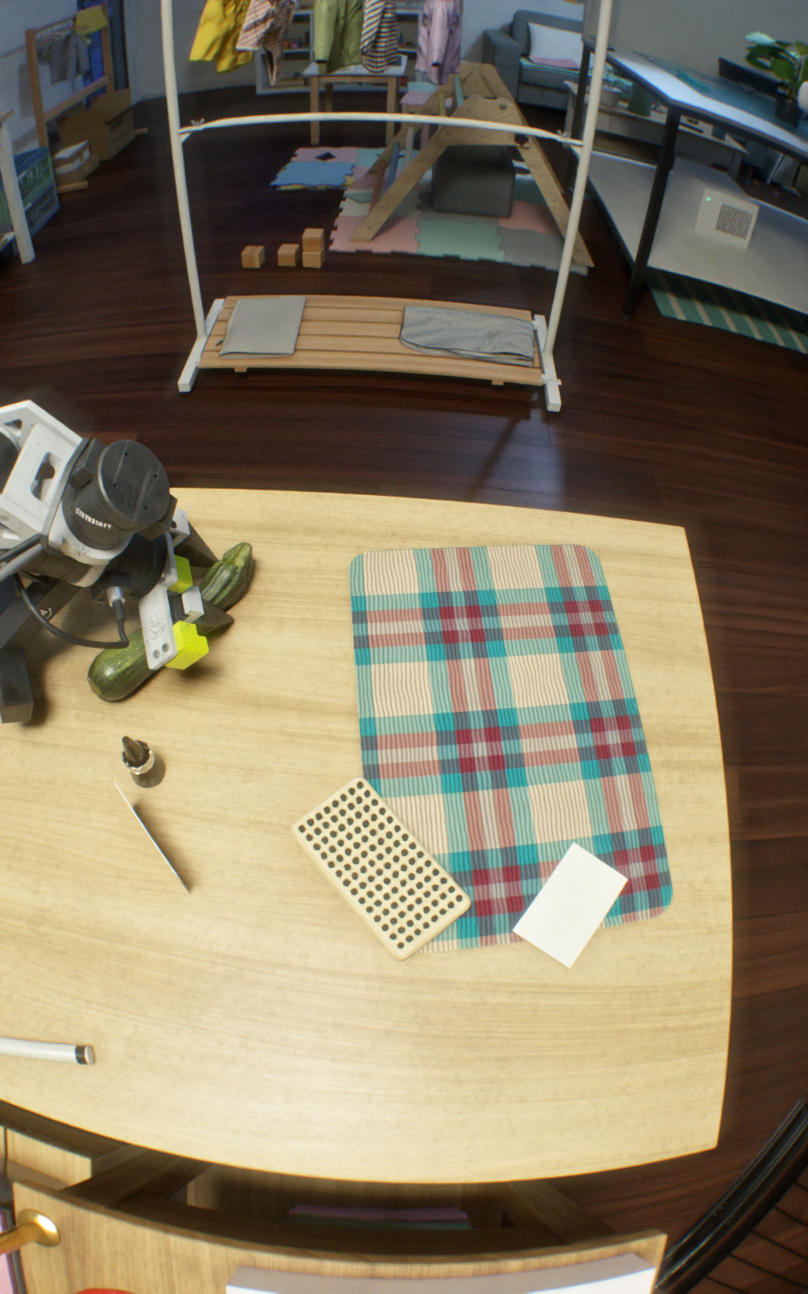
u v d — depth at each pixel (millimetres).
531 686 567
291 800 521
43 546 377
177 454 1664
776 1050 997
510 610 601
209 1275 295
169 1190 528
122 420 1730
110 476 388
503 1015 444
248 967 458
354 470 1640
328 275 2082
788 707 1364
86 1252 290
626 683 570
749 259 1988
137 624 591
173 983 449
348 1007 447
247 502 657
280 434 1697
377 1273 305
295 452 1667
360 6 940
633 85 2215
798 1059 978
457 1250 379
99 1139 850
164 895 481
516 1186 579
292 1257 312
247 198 2438
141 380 1812
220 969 456
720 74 1754
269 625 593
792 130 1436
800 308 1843
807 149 1274
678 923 474
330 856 475
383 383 1799
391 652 579
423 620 595
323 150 2736
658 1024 435
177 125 1217
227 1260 305
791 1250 696
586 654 583
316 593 609
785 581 1531
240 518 648
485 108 1651
